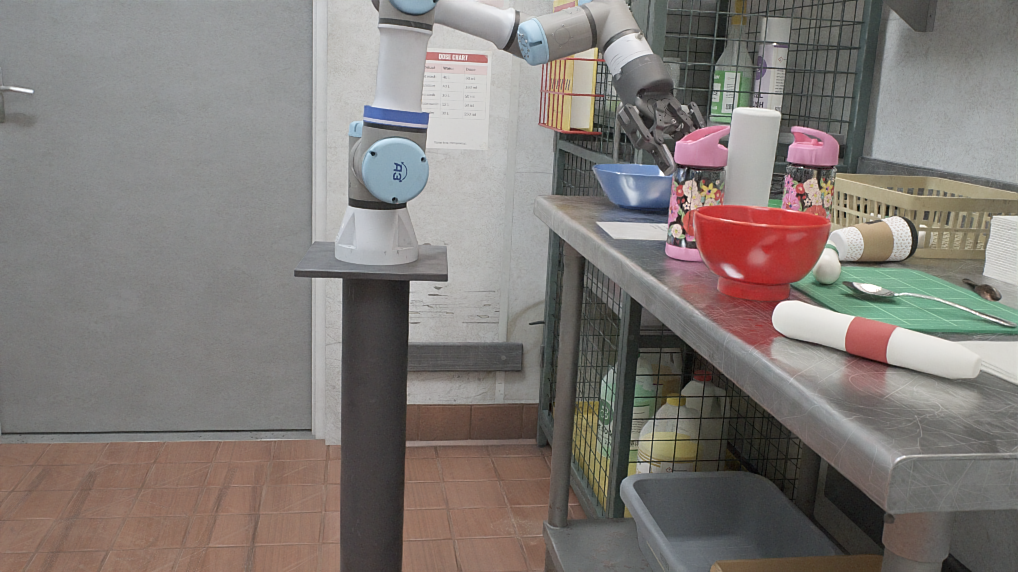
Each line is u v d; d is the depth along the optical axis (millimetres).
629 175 1587
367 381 1407
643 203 1621
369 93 2554
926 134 1722
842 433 650
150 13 2516
